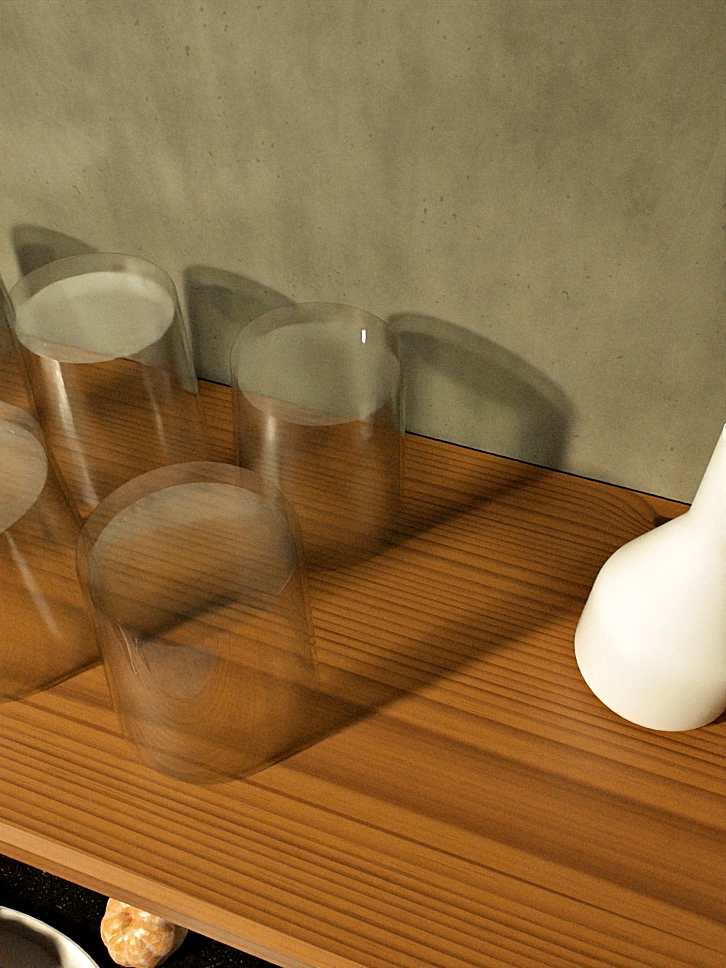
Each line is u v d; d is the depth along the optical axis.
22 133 0.366
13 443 0.396
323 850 0.271
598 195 0.300
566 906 0.262
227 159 0.341
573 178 0.299
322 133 0.319
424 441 0.408
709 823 0.282
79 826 0.274
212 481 0.384
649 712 0.290
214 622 0.330
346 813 0.280
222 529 0.364
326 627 0.330
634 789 0.289
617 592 0.282
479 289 0.344
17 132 0.366
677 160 0.283
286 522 0.368
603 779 0.291
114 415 0.412
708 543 0.252
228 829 0.275
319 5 0.286
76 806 0.278
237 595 0.340
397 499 0.380
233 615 0.333
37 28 0.328
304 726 0.301
